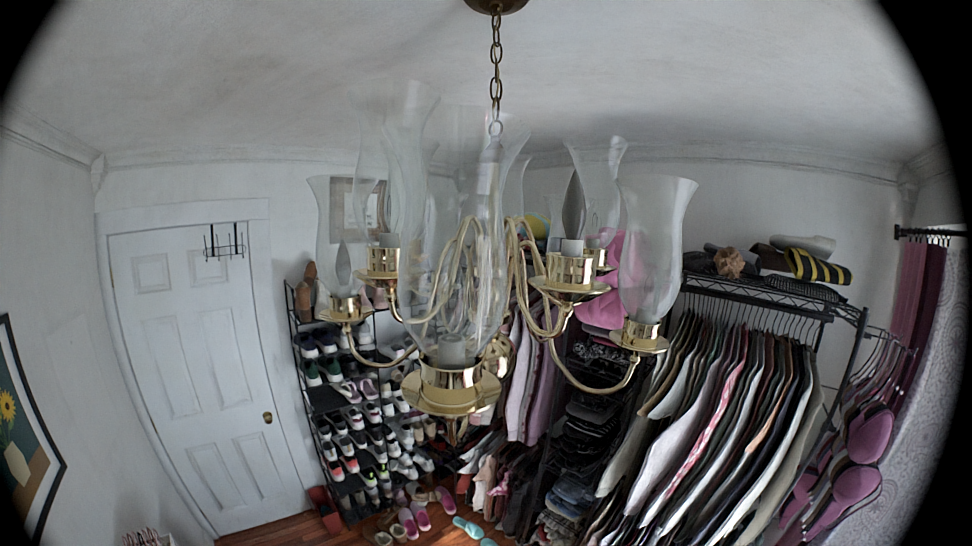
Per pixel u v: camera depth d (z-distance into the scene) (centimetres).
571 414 107.7
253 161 115.0
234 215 114.2
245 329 127.6
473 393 22.7
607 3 32.7
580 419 106.8
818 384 40.8
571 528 108.3
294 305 117.5
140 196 79.5
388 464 180.6
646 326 32.1
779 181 68.1
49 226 32.3
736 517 50.2
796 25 16.2
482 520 171.2
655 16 32.2
